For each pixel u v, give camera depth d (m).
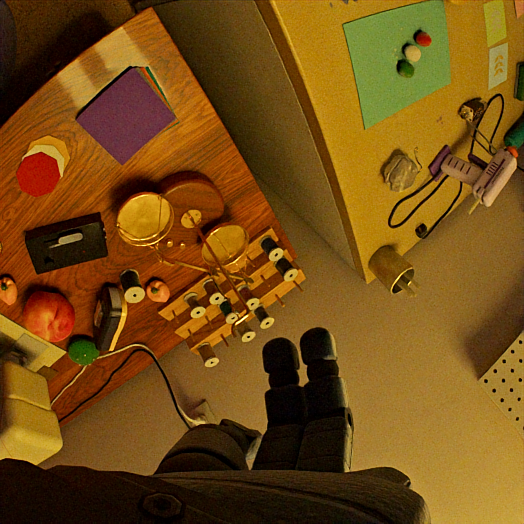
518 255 0.579
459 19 0.348
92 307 0.576
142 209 0.457
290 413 0.138
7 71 0.647
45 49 0.746
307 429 0.126
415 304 0.630
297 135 0.467
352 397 0.583
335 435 0.116
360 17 0.298
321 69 0.326
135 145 0.427
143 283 0.605
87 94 0.358
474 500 0.378
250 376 0.683
